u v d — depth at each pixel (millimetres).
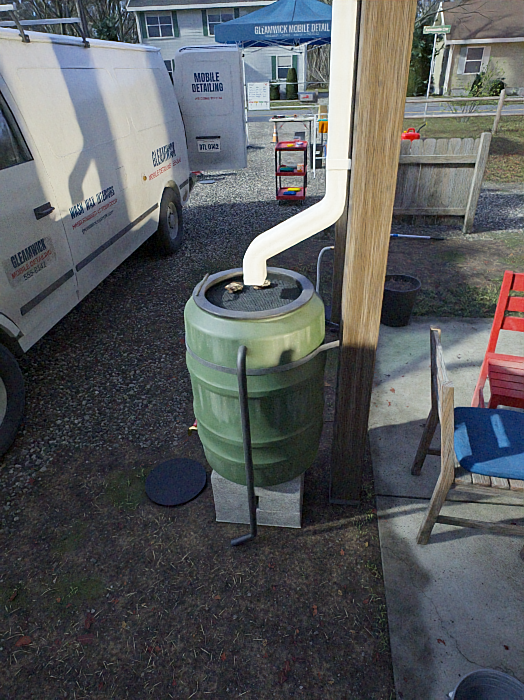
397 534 2046
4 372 2495
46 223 2822
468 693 1355
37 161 2749
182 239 5801
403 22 1173
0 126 2731
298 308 1574
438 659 1611
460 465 1792
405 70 1228
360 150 1348
